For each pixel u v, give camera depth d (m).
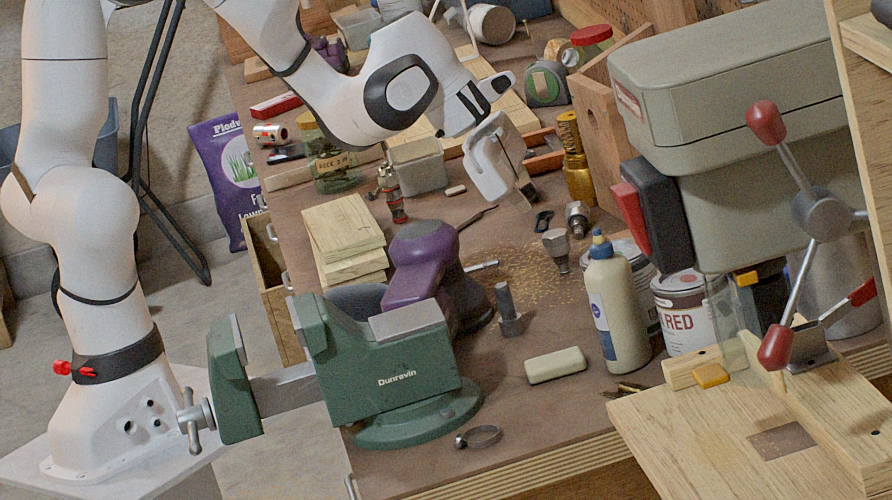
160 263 6.262
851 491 1.801
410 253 2.606
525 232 2.931
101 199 2.643
